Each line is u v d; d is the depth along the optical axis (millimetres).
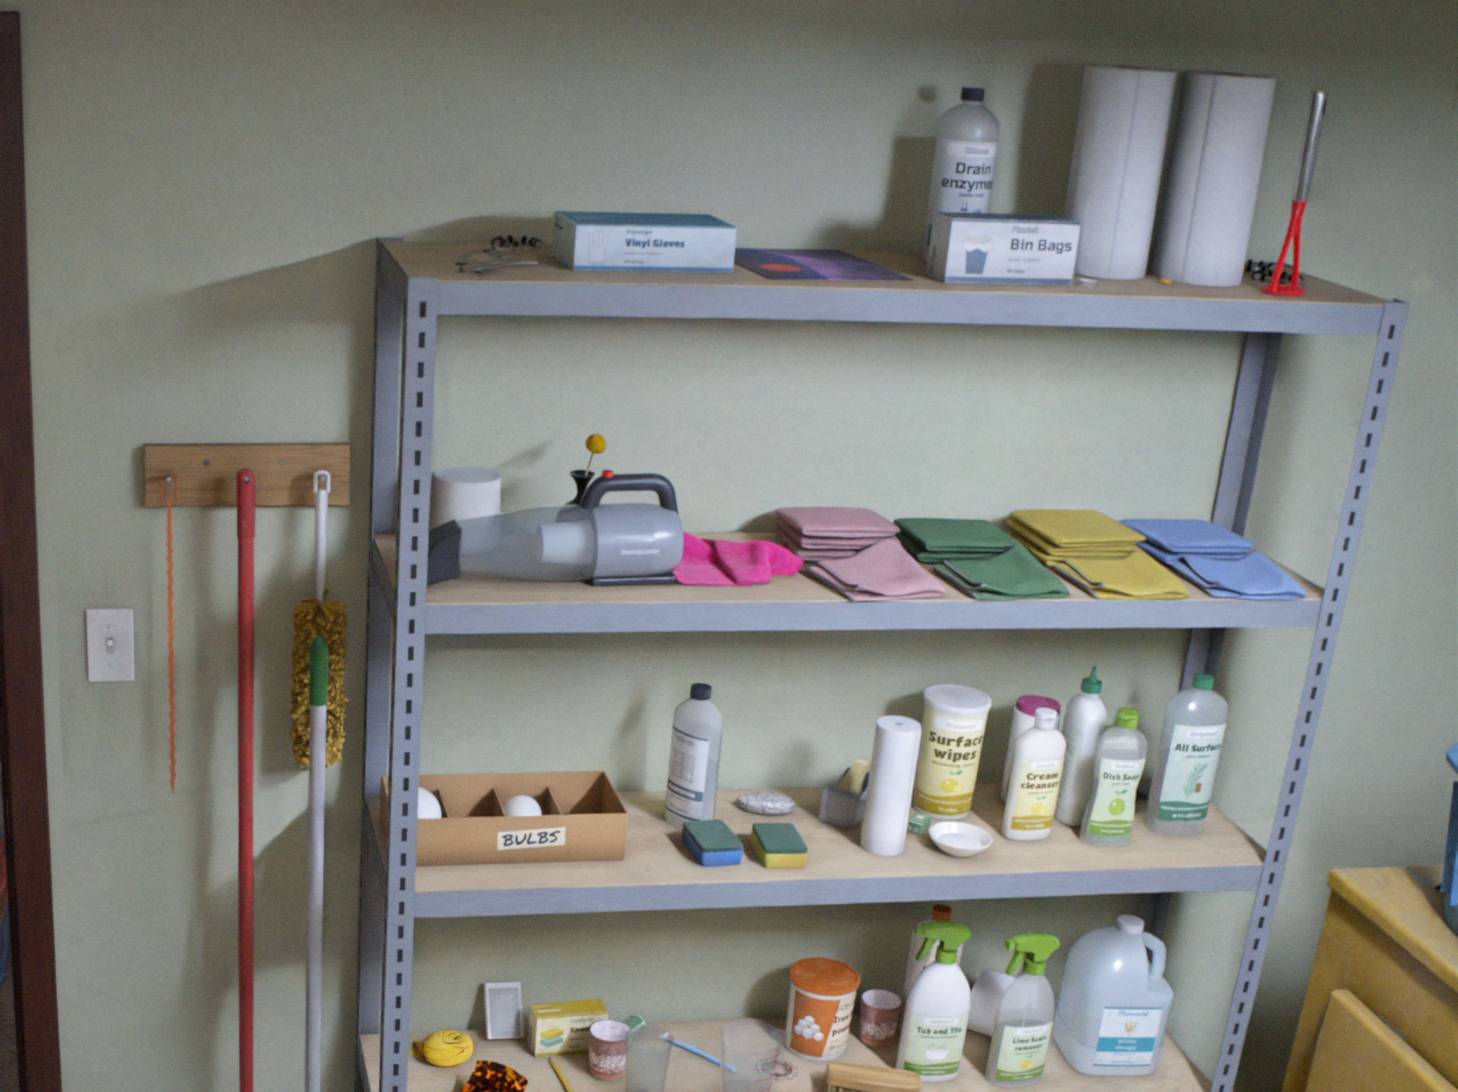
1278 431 3073
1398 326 2656
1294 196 2644
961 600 2746
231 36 2638
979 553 2890
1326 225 2943
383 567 2794
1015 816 3024
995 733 3228
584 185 2781
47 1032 3209
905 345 2938
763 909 3307
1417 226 2962
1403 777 3371
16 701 2971
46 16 2596
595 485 2702
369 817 3047
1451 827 2840
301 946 3221
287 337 2816
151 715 3025
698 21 2708
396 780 2741
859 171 2822
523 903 2849
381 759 3089
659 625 2700
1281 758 3322
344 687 3047
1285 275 2795
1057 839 3050
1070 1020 3243
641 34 2705
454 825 2872
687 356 2903
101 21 2608
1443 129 2904
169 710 3025
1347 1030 2962
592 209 2797
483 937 3259
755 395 2941
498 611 2661
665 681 3113
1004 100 2805
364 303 2810
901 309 2561
